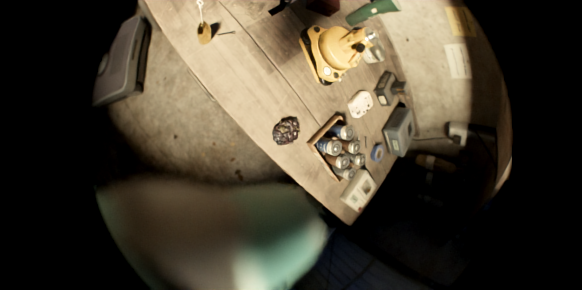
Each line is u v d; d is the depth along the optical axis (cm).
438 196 71.2
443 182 52.2
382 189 143.7
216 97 24.2
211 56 22.1
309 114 34.1
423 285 49.2
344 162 32.7
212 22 20.2
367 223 148.0
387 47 40.1
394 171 100.6
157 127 70.7
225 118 95.4
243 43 24.5
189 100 80.8
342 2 33.8
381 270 95.2
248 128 28.1
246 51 25.1
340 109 38.4
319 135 33.5
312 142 32.9
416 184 86.9
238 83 25.7
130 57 33.9
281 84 29.8
